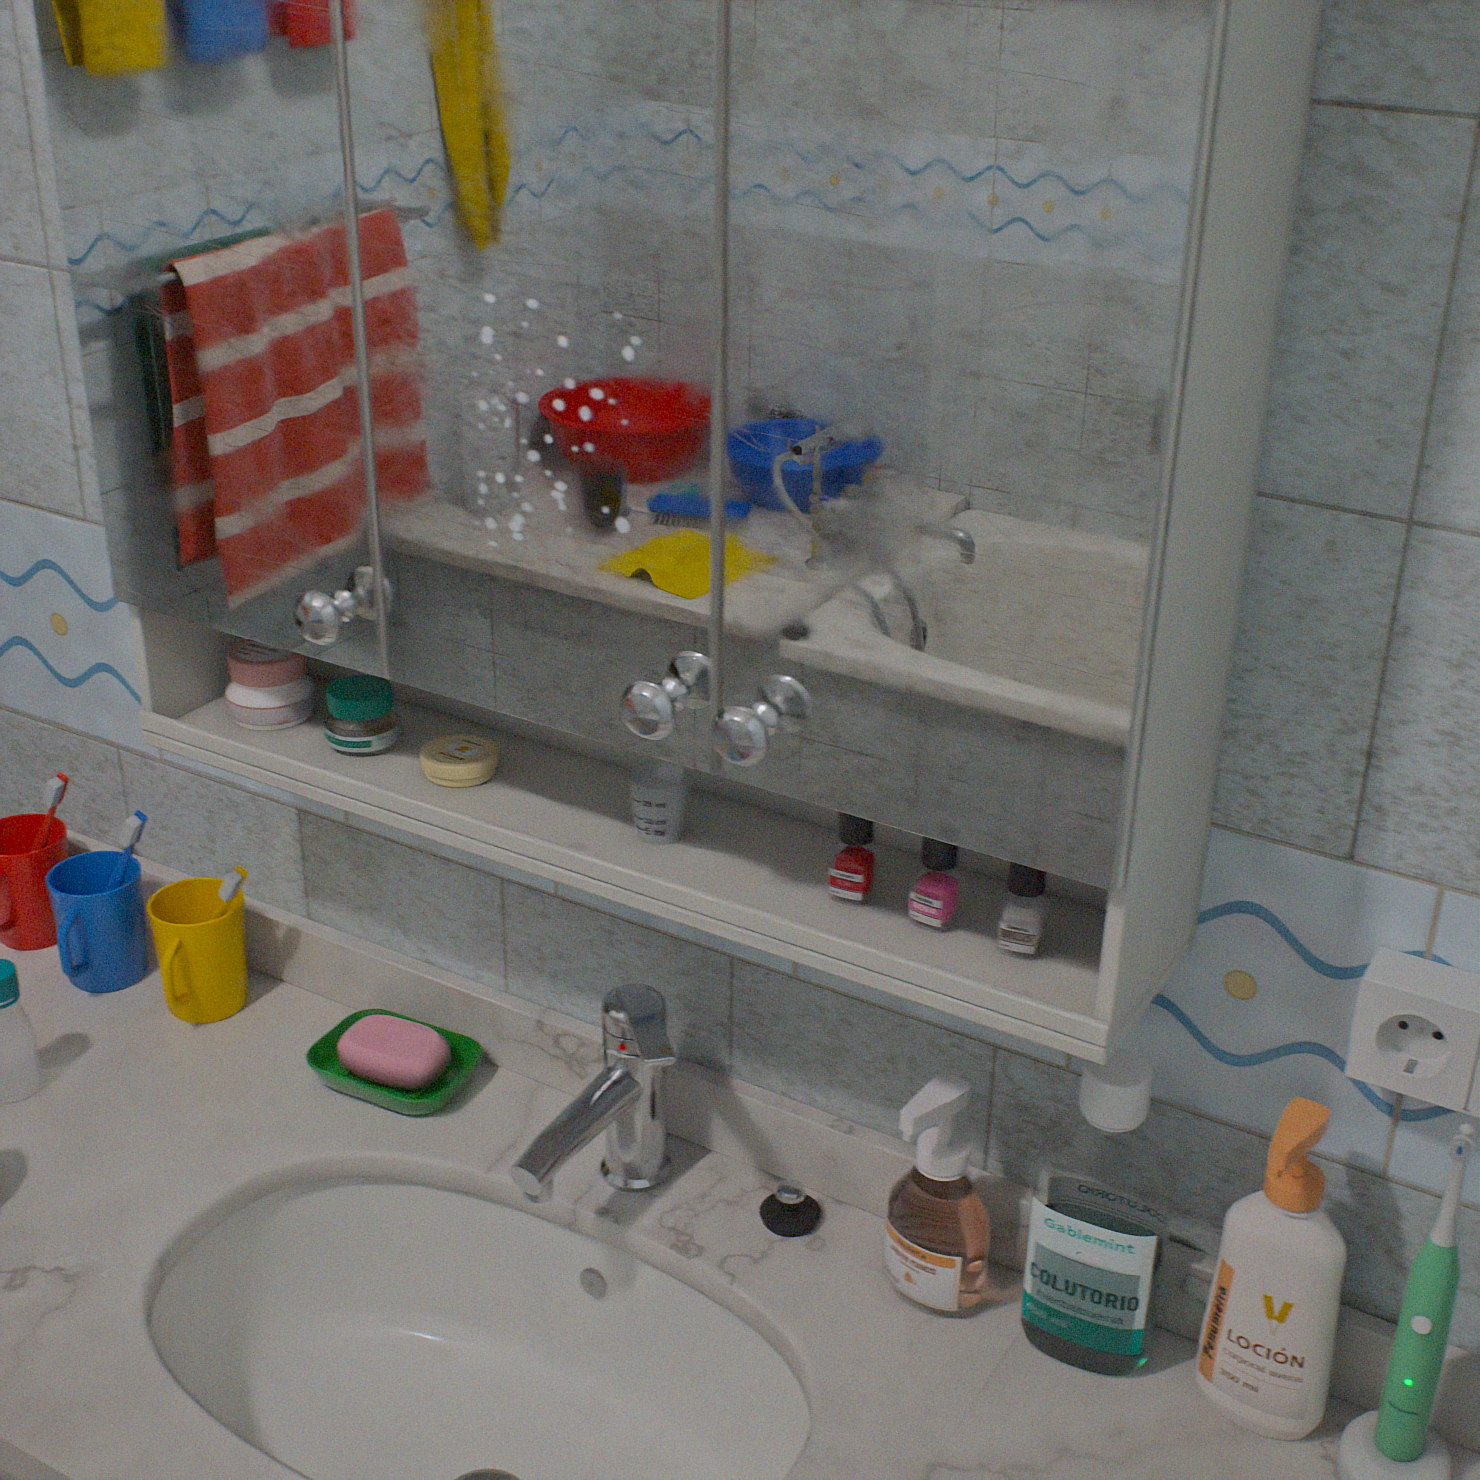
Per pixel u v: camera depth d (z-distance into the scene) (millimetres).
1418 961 1085
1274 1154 1078
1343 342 984
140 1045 1528
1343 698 1056
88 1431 1175
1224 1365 1178
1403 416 982
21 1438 1170
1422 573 1007
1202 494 950
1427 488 990
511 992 1494
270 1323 1425
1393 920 1090
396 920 1533
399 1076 1453
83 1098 1467
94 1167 1395
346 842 1528
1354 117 941
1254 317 954
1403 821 1064
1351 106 940
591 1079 1459
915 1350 1245
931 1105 1204
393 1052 1458
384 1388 1416
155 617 1347
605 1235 1359
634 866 1212
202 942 1517
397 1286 1455
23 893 1617
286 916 1588
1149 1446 1176
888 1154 1331
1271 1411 1169
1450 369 962
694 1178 1393
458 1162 1407
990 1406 1203
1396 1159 1146
